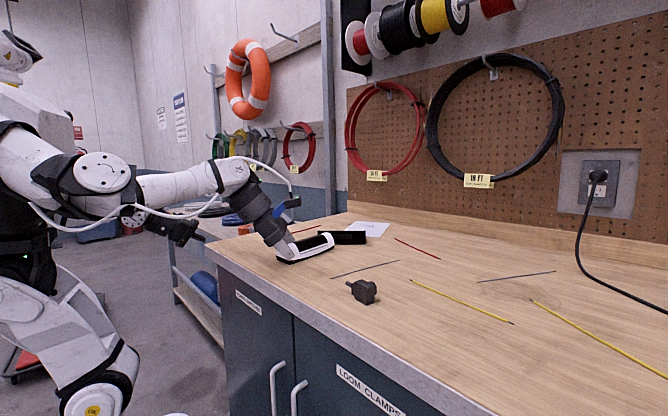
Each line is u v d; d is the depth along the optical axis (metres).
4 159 0.440
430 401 0.382
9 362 1.583
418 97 1.101
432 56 1.066
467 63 0.892
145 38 3.953
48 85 4.075
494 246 0.878
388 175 1.173
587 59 0.747
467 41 0.972
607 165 0.725
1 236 0.613
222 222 1.699
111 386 0.705
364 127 1.310
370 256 0.817
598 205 0.746
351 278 0.677
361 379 0.496
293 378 0.666
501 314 0.515
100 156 0.503
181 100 3.151
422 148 1.114
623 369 0.382
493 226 0.952
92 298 0.779
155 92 3.900
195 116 2.909
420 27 0.912
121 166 0.519
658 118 0.671
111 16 4.478
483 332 0.466
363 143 1.325
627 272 0.676
